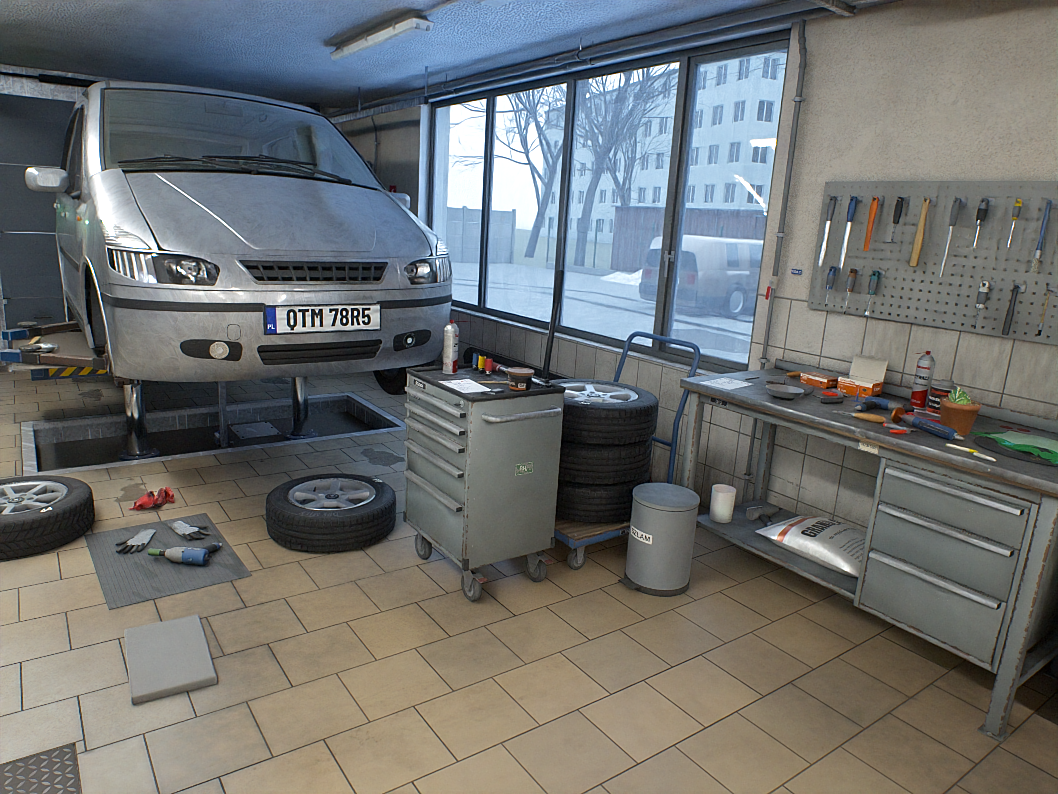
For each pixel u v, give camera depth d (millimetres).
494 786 1948
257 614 2709
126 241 2871
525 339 5333
